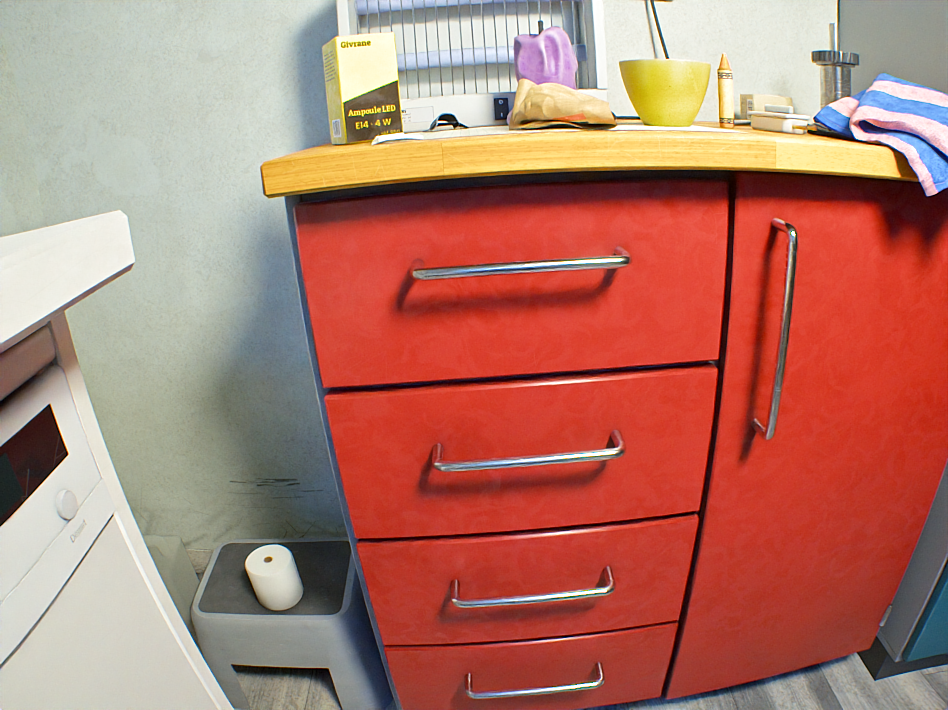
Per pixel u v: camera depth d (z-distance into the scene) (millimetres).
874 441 641
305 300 574
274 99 884
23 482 231
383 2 711
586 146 469
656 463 637
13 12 783
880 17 724
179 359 1056
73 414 282
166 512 1198
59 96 843
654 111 573
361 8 714
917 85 505
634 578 705
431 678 773
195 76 856
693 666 788
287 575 875
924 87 500
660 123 581
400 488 639
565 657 762
